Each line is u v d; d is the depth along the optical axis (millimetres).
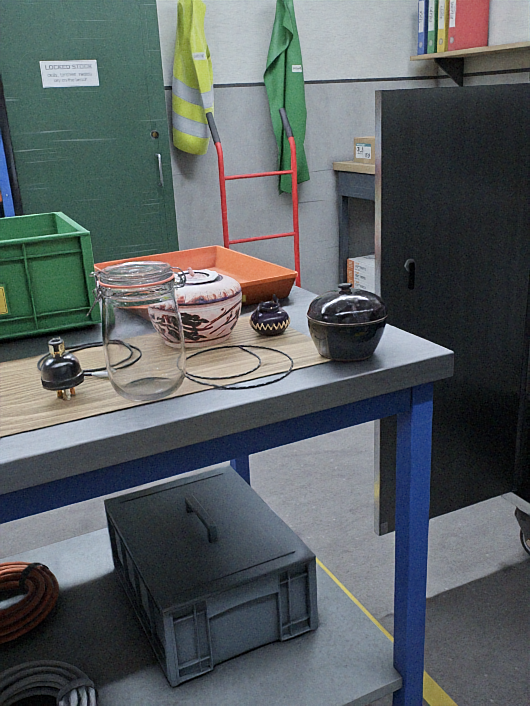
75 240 1168
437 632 1673
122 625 1390
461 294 1615
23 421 859
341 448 2580
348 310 963
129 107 2758
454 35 3456
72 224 1248
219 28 3314
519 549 1960
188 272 1125
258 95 3492
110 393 931
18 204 2768
